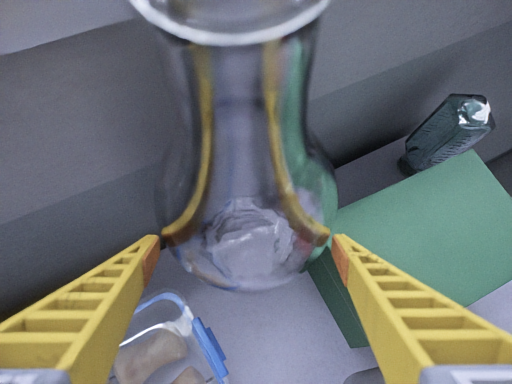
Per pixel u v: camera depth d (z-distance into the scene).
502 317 0.400
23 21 0.125
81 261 0.348
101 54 0.164
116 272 0.132
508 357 0.093
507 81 0.544
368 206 0.333
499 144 1.137
